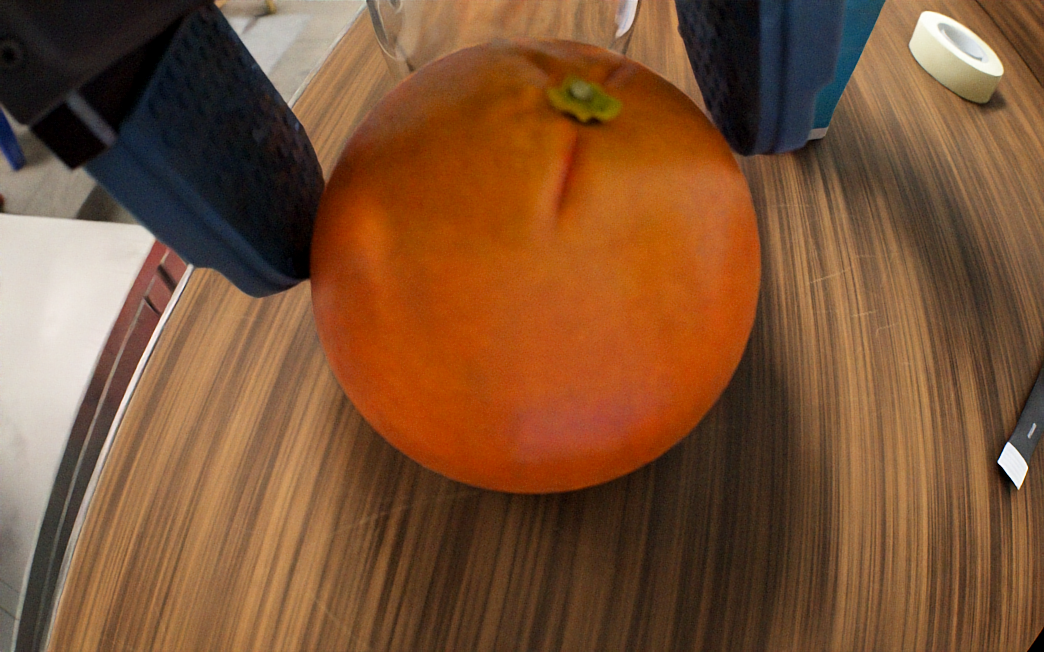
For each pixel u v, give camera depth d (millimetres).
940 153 178
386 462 121
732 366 81
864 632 89
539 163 66
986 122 193
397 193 71
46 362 250
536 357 66
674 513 112
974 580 89
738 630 95
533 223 65
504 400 69
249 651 95
